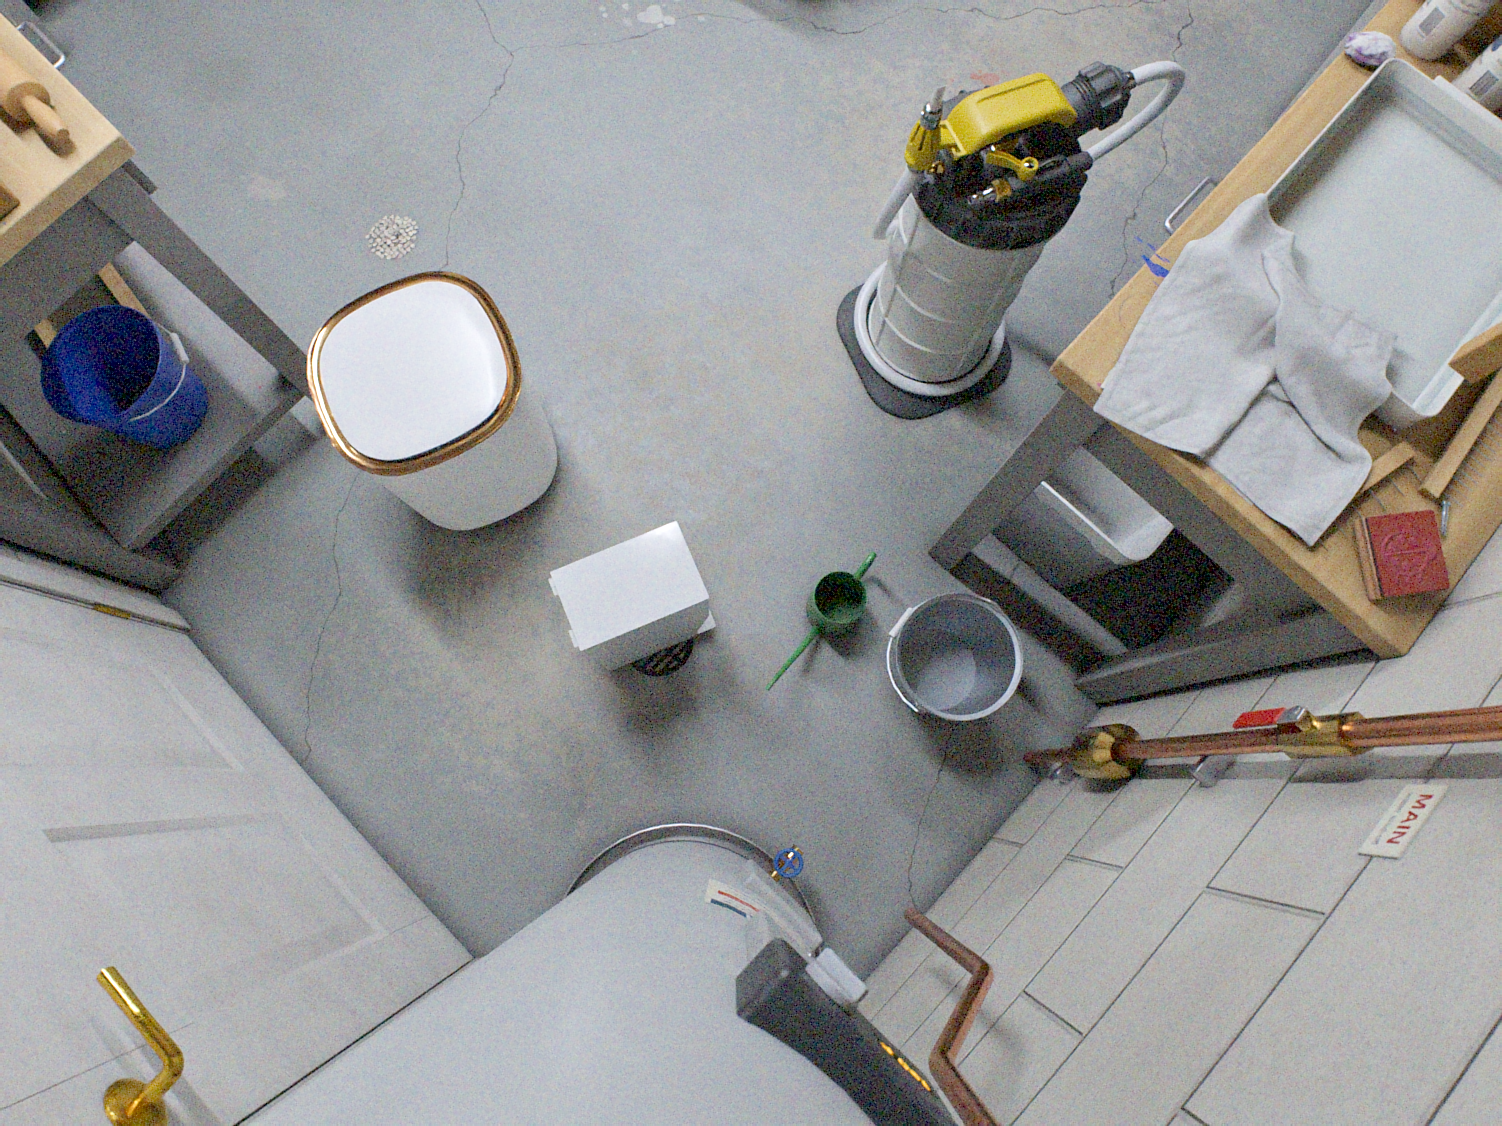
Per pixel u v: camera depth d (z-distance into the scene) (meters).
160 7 2.173
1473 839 0.632
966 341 1.690
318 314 1.964
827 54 2.107
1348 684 0.974
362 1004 1.194
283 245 2.006
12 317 1.163
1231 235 0.962
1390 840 0.706
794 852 1.517
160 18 2.165
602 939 0.646
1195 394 0.975
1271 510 0.944
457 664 1.784
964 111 1.227
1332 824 0.799
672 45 2.118
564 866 1.695
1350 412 0.957
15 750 1.026
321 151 2.062
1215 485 0.955
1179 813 1.092
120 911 0.952
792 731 1.749
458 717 1.760
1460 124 1.020
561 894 1.683
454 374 1.448
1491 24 1.066
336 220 2.018
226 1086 0.857
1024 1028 0.992
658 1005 0.480
